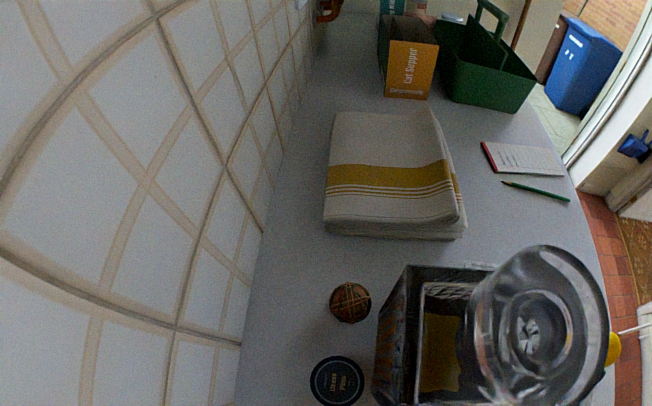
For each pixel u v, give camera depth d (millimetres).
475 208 379
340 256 348
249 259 319
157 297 150
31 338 52
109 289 106
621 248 1305
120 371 107
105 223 103
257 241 343
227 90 213
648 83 627
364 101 499
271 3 258
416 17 467
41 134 54
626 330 964
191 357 187
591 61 1366
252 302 321
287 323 309
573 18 1311
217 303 238
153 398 131
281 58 344
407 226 330
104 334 99
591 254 338
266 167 353
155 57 112
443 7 732
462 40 563
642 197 1149
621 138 997
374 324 308
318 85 532
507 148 434
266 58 289
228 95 217
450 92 487
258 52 261
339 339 301
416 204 335
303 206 384
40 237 62
